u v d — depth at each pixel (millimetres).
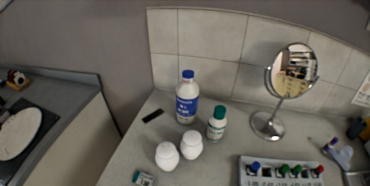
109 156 805
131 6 408
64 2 436
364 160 230
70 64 656
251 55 400
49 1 441
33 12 494
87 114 604
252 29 354
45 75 761
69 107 529
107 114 757
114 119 849
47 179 374
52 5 453
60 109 517
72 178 508
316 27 287
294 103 449
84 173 589
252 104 496
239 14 340
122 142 378
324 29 279
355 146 284
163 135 401
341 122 384
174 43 445
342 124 375
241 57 414
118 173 306
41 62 734
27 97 583
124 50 521
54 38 572
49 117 469
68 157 494
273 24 325
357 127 280
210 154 351
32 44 652
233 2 334
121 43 505
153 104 503
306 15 282
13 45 737
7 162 274
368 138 263
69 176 491
